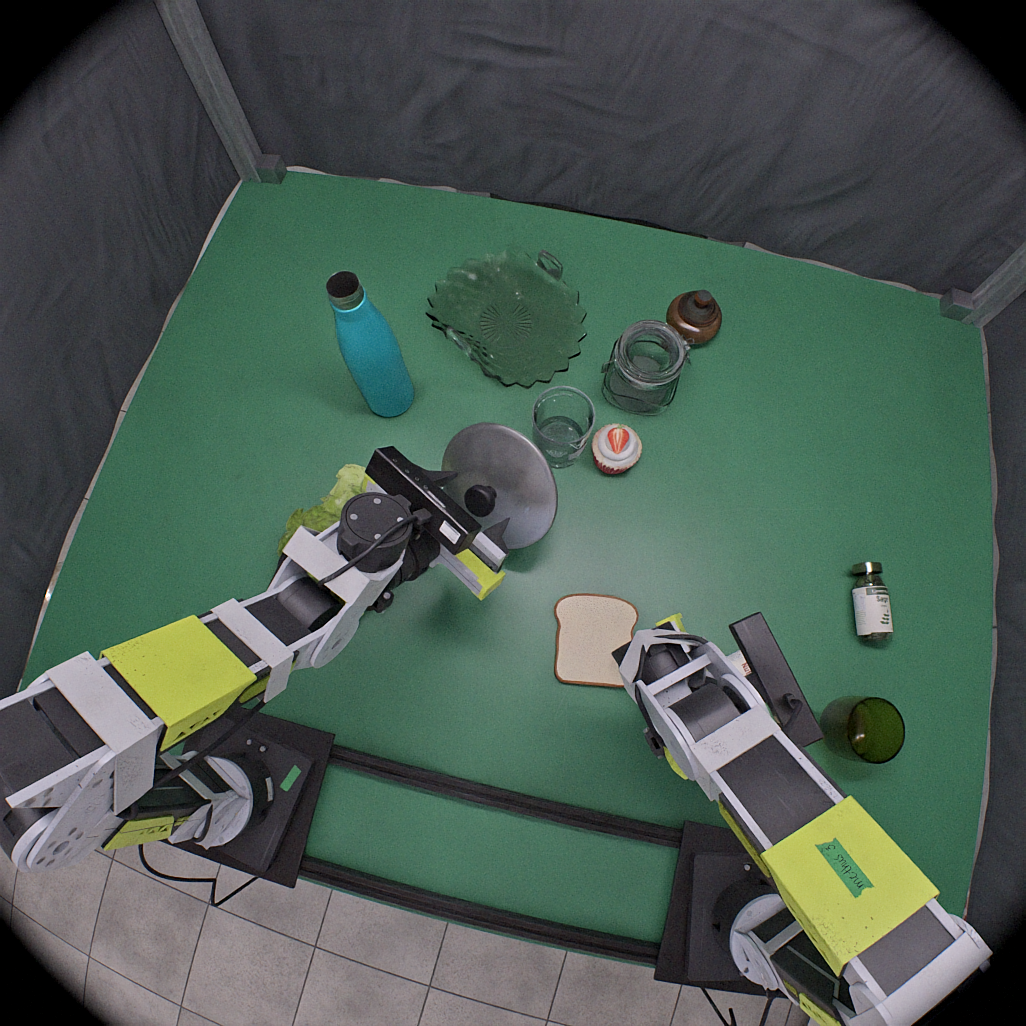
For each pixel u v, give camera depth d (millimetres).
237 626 416
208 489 794
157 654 355
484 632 737
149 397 838
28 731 268
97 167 658
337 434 818
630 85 703
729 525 777
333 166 944
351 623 489
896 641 730
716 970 585
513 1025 1234
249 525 779
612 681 706
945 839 655
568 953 1284
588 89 725
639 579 756
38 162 569
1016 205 683
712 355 854
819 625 737
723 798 358
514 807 658
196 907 1305
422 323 871
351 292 635
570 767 690
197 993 1240
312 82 786
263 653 410
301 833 643
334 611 496
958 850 650
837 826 318
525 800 660
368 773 669
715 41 620
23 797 240
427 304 881
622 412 826
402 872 655
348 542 459
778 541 770
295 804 643
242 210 943
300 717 706
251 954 1275
